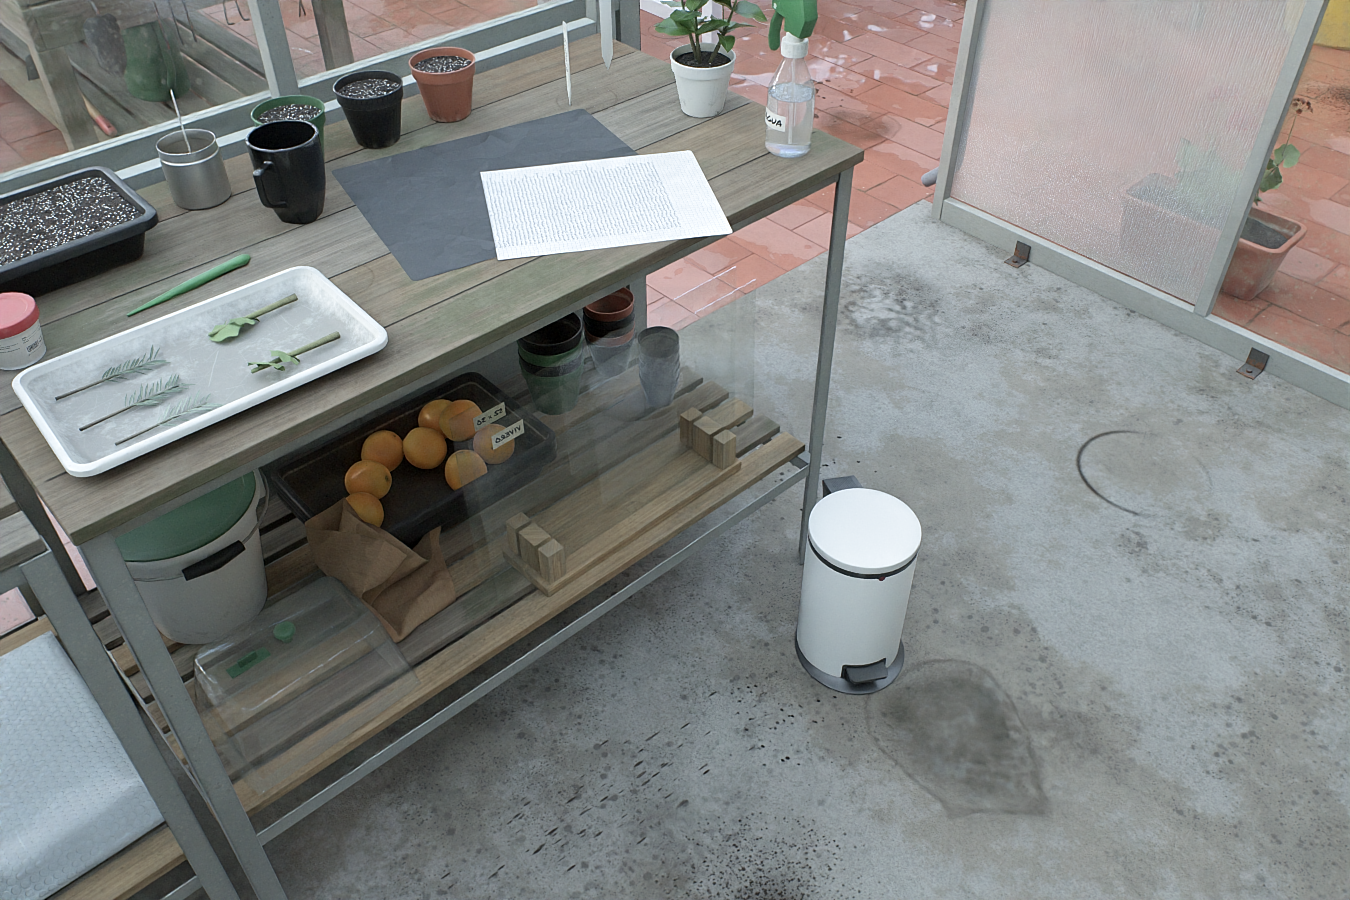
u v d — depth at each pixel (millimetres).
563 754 1719
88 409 1085
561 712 1777
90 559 1003
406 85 1650
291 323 1191
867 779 1684
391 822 1635
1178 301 2523
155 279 1260
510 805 1655
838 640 1754
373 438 1736
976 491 2151
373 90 1470
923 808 1648
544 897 1549
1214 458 2218
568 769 1700
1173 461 2212
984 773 1691
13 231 1239
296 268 1229
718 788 1674
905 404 2349
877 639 1749
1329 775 1685
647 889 1557
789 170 1444
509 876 1572
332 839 1615
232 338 1171
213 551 1440
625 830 1624
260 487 1550
